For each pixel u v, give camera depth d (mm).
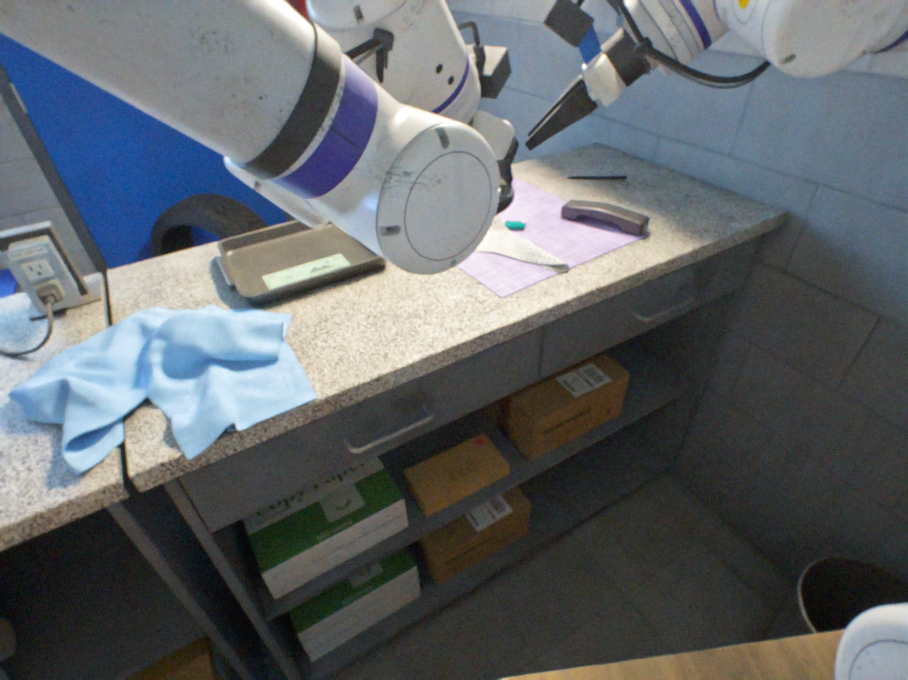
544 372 979
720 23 511
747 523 1497
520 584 1440
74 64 220
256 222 2194
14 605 953
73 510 599
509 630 1347
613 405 1298
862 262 1005
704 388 1463
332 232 1092
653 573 1449
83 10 199
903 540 1122
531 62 1617
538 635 1335
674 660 473
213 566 1078
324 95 266
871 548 1193
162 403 703
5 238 829
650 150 1344
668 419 1573
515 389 969
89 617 930
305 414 702
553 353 960
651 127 1317
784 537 1399
